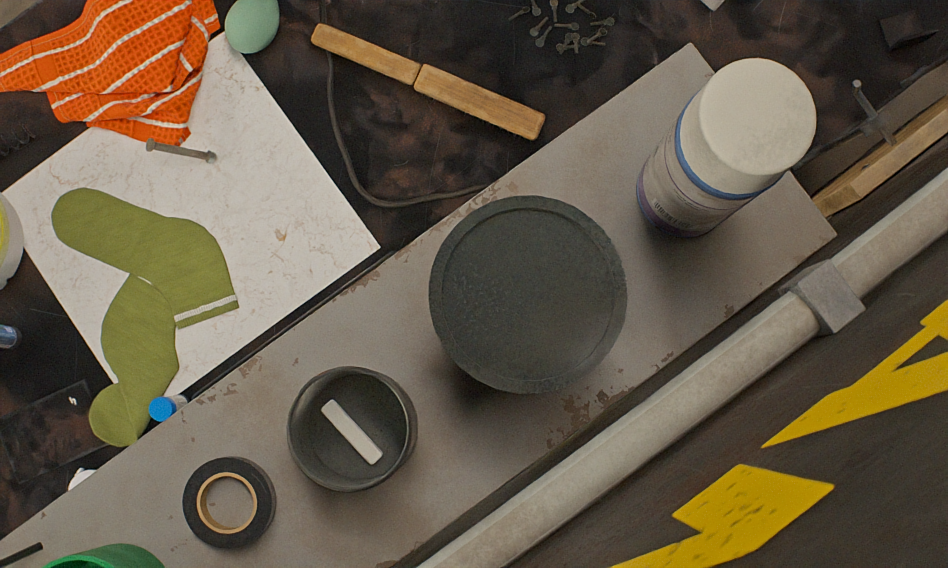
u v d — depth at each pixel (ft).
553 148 2.600
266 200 4.313
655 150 2.355
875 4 4.402
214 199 4.314
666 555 0.931
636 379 2.542
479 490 2.515
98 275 4.282
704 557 0.843
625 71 4.371
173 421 2.532
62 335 4.260
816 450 0.919
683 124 2.027
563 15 4.396
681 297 2.562
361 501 2.512
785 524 0.777
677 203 2.271
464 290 2.150
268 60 4.377
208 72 4.369
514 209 2.157
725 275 2.567
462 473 2.519
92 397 4.225
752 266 2.569
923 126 3.143
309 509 2.510
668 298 2.562
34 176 4.325
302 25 4.393
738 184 1.968
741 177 1.918
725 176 1.947
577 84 4.365
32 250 4.293
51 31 4.393
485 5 4.400
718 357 1.411
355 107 4.356
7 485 4.196
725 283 2.565
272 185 4.319
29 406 4.213
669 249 2.574
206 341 4.254
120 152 4.335
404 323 2.556
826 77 4.368
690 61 2.623
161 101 4.237
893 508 0.657
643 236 2.577
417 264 2.571
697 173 2.032
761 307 2.352
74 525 2.506
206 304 4.262
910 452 0.734
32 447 4.196
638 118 2.608
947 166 2.326
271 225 4.302
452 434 2.529
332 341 2.552
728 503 0.952
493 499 2.467
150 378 4.211
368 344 2.551
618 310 2.125
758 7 4.400
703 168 1.987
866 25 4.392
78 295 4.273
